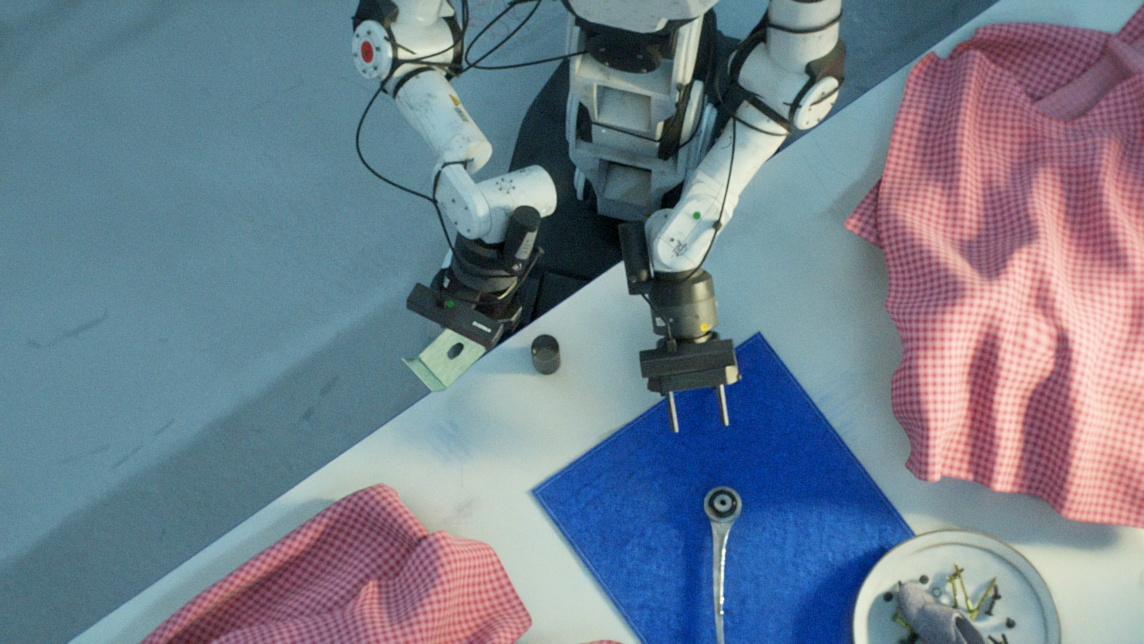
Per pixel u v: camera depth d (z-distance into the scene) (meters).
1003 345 3.165
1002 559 3.252
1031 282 3.201
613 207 3.907
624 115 3.514
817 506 3.315
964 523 3.307
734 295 3.402
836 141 3.460
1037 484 3.228
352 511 3.218
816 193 3.440
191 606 3.168
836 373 3.368
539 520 3.323
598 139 3.593
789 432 3.343
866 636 3.228
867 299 3.396
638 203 3.850
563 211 4.063
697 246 3.121
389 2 3.017
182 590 3.309
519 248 2.957
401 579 3.166
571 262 4.039
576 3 3.036
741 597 3.284
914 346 3.168
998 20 3.503
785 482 3.325
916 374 3.160
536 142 4.097
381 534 3.221
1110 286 3.217
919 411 3.155
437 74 3.055
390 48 3.014
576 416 3.361
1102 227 3.261
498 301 2.940
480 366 3.384
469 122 3.018
